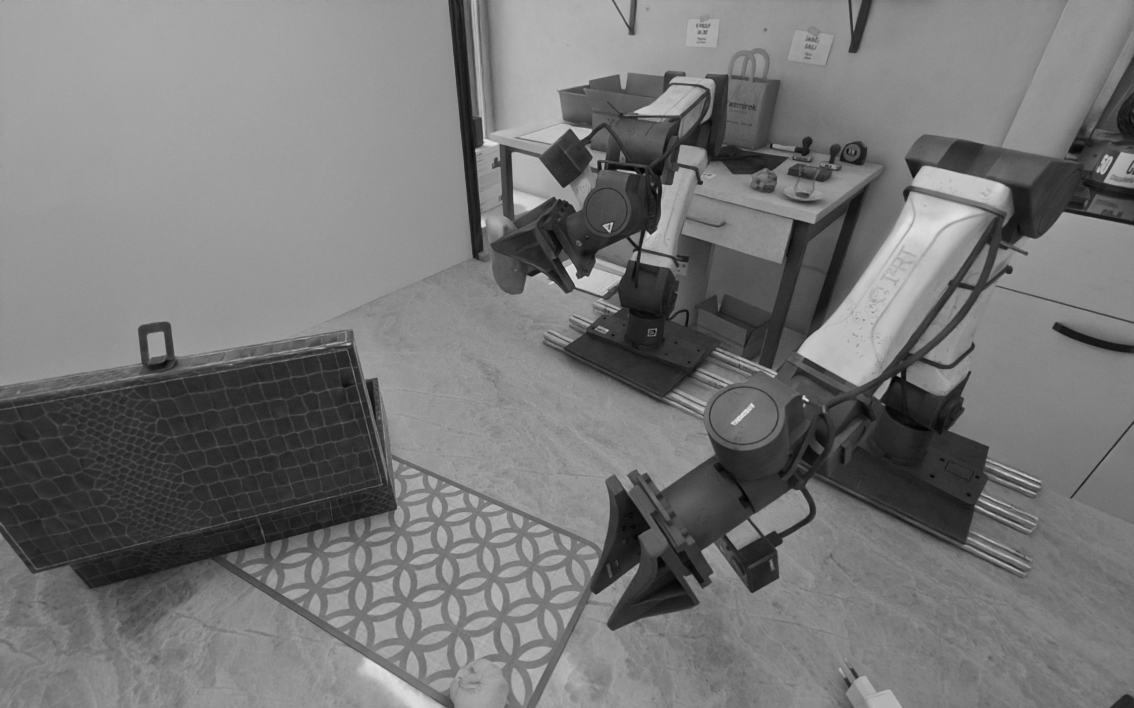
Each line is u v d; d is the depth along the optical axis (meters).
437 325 1.012
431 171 1.079
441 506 0.662
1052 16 1.380
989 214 0.399
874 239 1.882
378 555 0.605
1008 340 1.353
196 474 0.502
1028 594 0.577
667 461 0.731
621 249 2.669
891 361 0.440
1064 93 1.410
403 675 0.502
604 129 1.813
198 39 0.714
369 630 0.536
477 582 0.579
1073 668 0.515
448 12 0.979
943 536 0.630
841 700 0.490
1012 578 0.592
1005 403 1.417
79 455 0.459
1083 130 1.395
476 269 1.208
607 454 0.741
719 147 0.846
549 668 0.508
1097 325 1.225
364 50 0.887
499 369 0.900
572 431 0.778
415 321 1.023
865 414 0.449
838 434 0.430
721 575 0.592
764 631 0.541
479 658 0.515
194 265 0.811
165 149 0.731
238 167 0.808
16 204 0.639
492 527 0.638
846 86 1.745
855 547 0.623
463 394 0.845
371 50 0.896
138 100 0.690
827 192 1.520
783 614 0.556
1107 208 1.204
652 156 0.617
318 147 0.888
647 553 0.395
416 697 0.489
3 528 0.466
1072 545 0.628
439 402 0.828
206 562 0.599
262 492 0.534
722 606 0.563
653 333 0.872
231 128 0.782
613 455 0.740
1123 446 1.288
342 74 0.875
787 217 1.445
